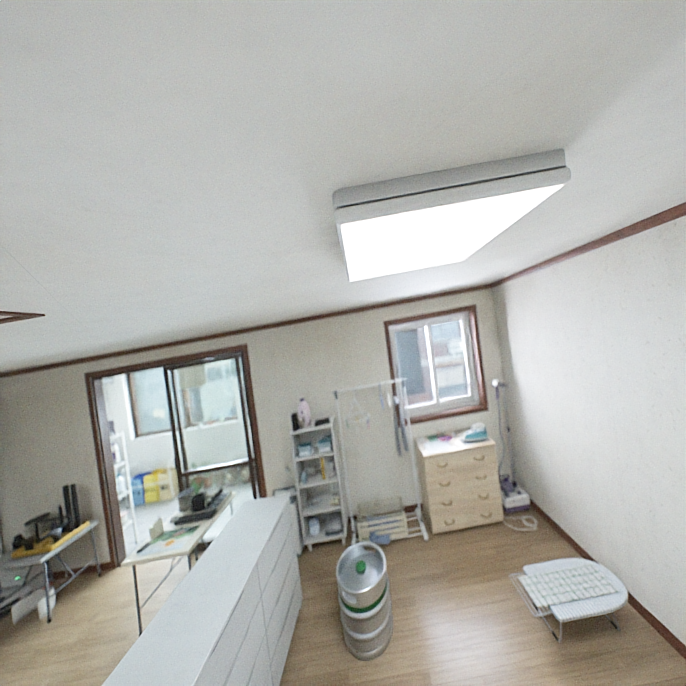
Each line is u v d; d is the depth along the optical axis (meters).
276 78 0.319
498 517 2.525
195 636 1.128
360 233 0.657
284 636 1.727
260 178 0.493
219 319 2.000
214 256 0.812
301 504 2.658
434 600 1.971
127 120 0.337
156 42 0.263
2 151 0.347
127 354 2.910
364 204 0.576
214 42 0.272
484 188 0.576
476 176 0.576
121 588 2.633
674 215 1.223
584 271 1.751
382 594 1.747
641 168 0.747
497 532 2.475
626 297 1.501
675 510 1.389
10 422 2.916
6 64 0.259
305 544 2.623
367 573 1.862
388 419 2.949
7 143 0.338
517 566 2.114
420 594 2.034
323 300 2.007
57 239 0.569
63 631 2.278
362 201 0.576
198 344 2.924
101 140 0.357
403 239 0.759
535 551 2.214
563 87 0.411
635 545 1.637
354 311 2.916
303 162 0.472
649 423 1.464
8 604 2.605
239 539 1.686
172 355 2.923
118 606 2.429
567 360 1.993
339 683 1.594
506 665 1.537
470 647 1.651
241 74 0.307
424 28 0.294
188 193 0.498
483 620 1.784
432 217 0.640
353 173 0.530
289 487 2.720
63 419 2.920
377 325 2.937
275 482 2.946
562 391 2.085
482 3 0.281
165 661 1.052
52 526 2.722
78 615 2.411
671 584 1.455
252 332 2.927
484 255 1.484
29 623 2.422
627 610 1.693
